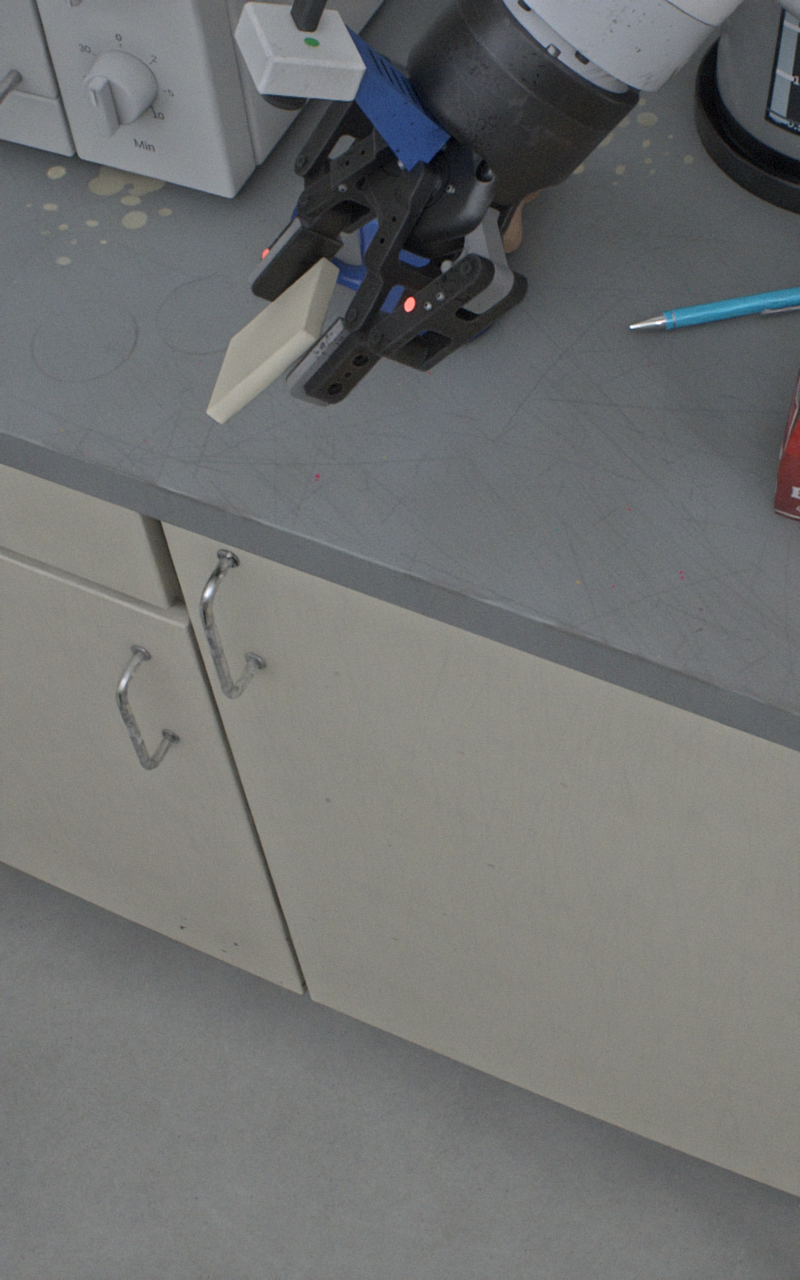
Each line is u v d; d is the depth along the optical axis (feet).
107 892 5.622
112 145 3.573
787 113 3.351
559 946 4.364
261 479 3.253
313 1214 5.519
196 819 4.760
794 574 3.063
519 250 3.491
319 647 3.680
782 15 3.204
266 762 4.258
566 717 3.459
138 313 3.485
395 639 3.514
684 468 3.193
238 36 2.074
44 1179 5.636
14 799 5.313
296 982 5.493
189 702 4.182
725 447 3.210
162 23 3.217
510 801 3.852
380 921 4.758
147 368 3.410
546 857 3.994
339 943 5.036
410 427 3.286
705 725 3.257
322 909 4.878
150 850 5.121
